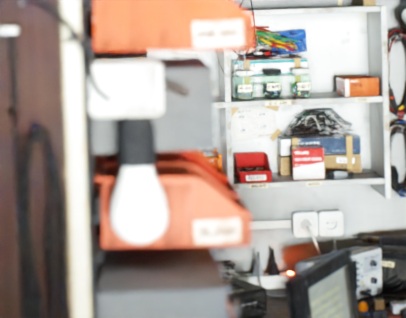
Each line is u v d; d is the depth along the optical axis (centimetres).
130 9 120.9
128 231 121.9
